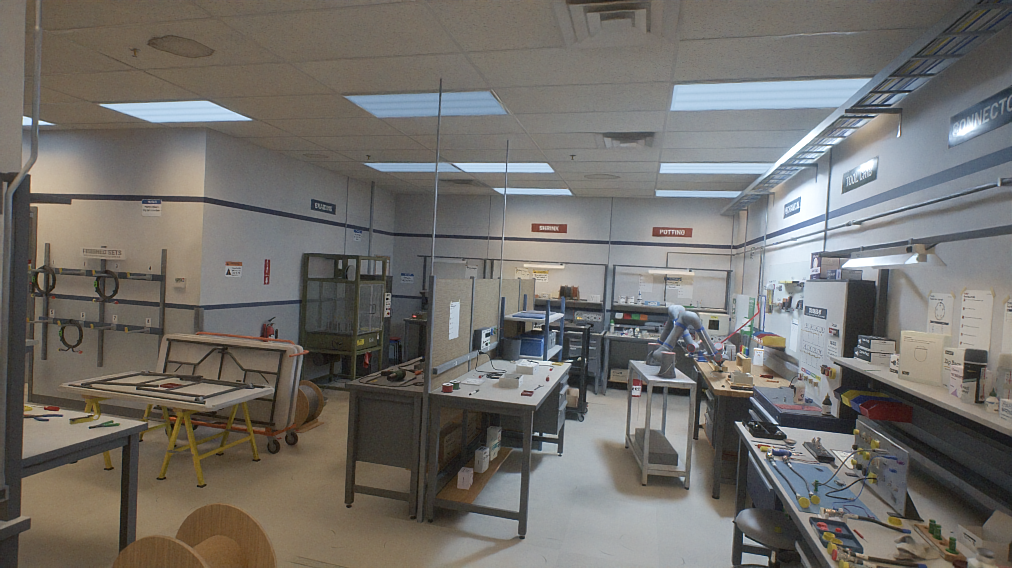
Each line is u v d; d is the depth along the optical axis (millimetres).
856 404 2758
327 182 7503
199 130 5423
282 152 6472
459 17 2769
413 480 3710
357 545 3339
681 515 4018
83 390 4253
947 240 1844
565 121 4532
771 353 5536
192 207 5456
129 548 1747
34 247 5984
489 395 3674
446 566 3157
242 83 4000
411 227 9495
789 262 5174
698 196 8031
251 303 6177
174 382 4698
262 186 6239
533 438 5254
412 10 2721
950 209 2496
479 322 4764
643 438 5068
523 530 3518
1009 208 2092
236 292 5938
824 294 3623
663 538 3644
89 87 4301
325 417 6066
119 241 5698
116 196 5700
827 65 3116
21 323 1651
